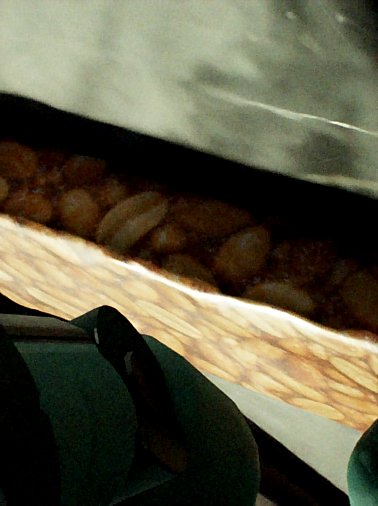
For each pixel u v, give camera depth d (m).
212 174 0.173
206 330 0.185
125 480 0.111
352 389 0.176
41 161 0.187
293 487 0.315
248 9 0.128
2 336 0.091
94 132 0.180
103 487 0.105
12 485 0.081
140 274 0.177
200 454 0.124
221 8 0.131
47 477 0.087
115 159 0.185
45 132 0.189
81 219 0.180
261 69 0.139
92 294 0.197
